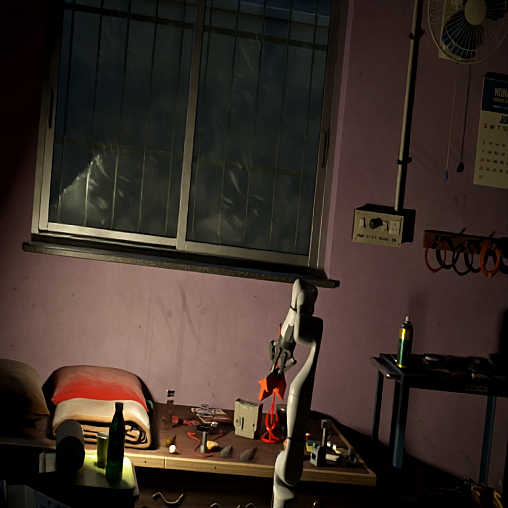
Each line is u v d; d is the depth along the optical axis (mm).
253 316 6664
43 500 3381
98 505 5258
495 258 6917
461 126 6794
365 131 6685
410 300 6839
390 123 6709
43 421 5999
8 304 6389
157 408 6496
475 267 6898
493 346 6970
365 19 6619
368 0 6612
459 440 6987
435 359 6733
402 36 6671
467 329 6927
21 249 6373
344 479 5961
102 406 5982
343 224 6714
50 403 6289
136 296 6522
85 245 6538
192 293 6582
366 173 6710
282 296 6686
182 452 5883
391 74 6681
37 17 6268
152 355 6573
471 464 7018
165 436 6073
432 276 6851
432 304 6868
